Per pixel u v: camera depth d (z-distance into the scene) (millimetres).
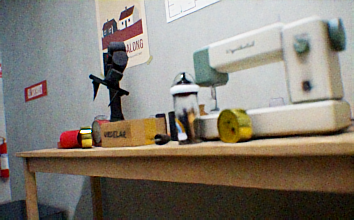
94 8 1789
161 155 786
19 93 2594
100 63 1763
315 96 640
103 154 959
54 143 2177
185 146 731
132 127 940
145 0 1489
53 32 2144
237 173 671
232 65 805
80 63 1910
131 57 1570
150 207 1504
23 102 2539
